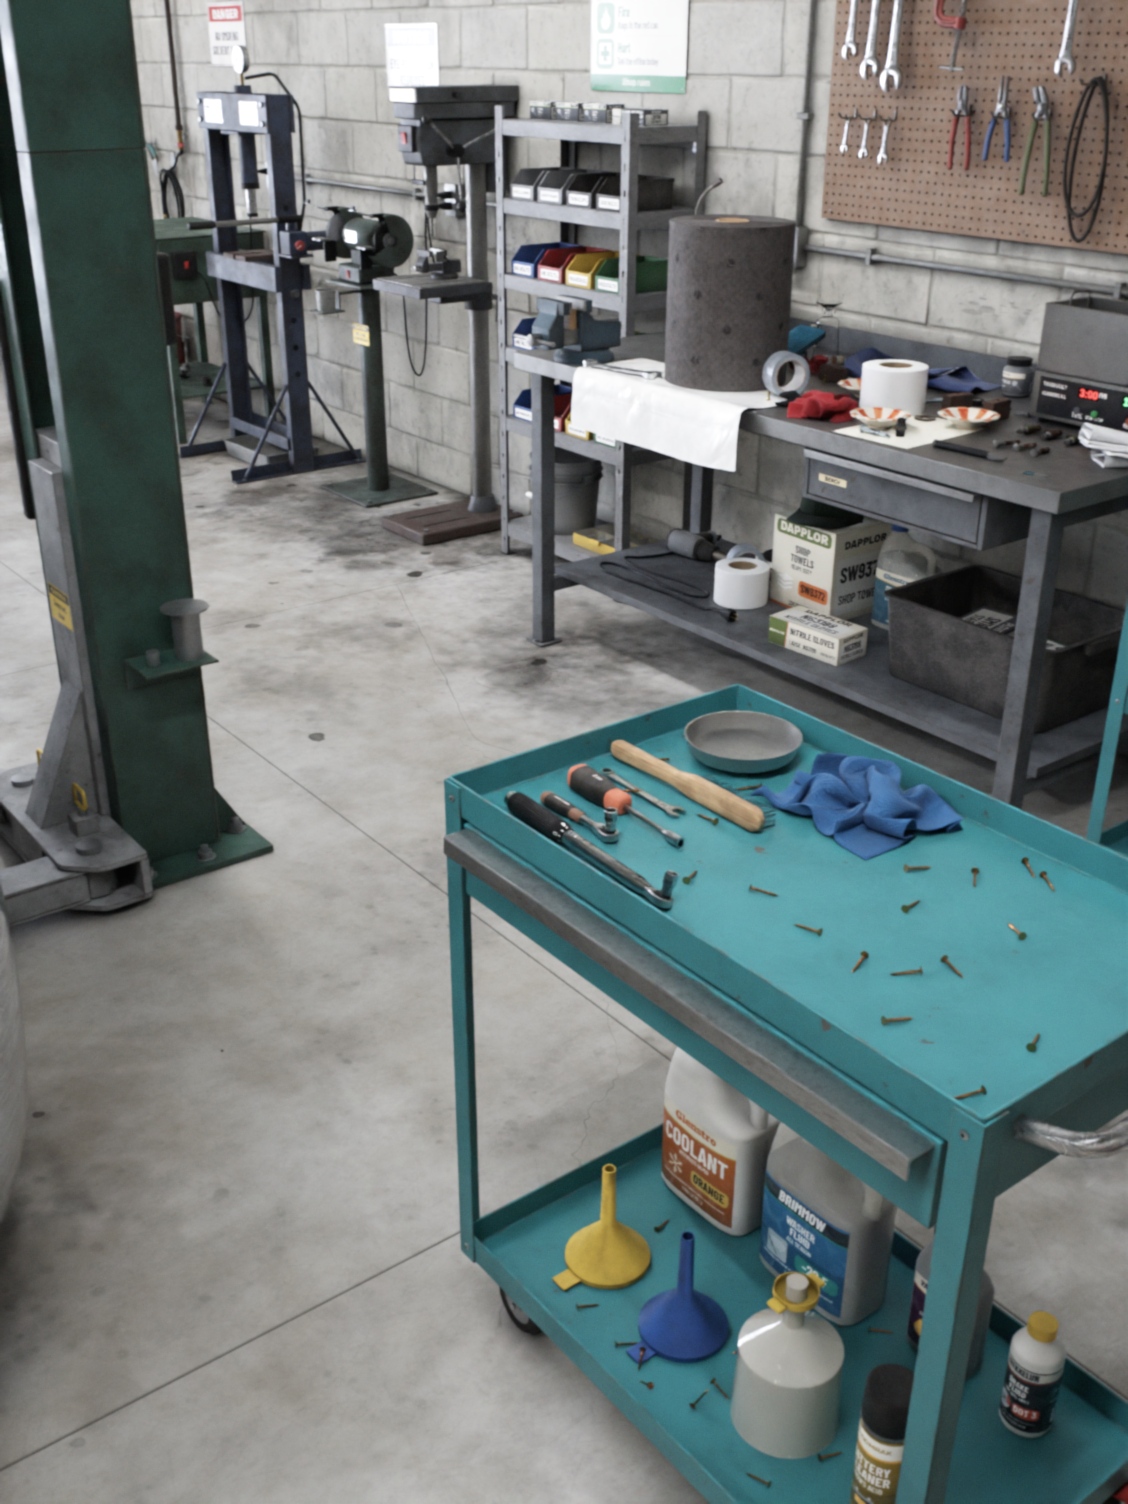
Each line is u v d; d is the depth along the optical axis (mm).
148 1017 2840
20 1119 1929
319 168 6352
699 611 4226
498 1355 2110
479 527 5624
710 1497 1743
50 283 2778
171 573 3131
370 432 6033
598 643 4618
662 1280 2062
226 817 3467
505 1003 2887
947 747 3944
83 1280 2234
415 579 5163
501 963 3012
